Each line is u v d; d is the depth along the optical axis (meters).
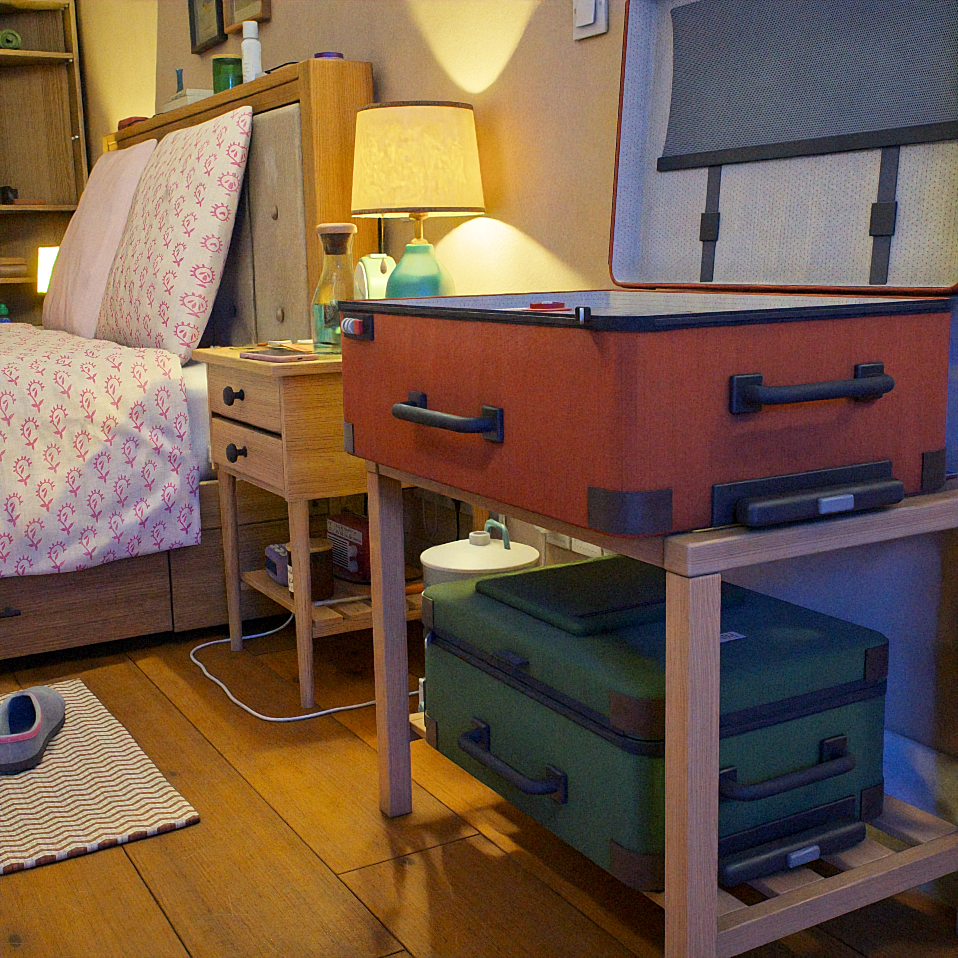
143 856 1.574
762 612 1.417
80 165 4.611
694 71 1.616
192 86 3.503
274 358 1.970
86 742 1.925
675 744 1.092
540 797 1.343
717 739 1.091
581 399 1.075
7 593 2.240
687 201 1.643
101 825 1.640
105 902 1.464
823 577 1.556
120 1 4.046
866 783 1.330
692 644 1.061
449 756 1.525
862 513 1.147
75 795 1.744
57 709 1.967
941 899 1.426
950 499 1.202
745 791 1.194
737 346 1.075
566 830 1.303
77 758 1.869
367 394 1.462
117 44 4.133
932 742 1.433
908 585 1.439
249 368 2.027
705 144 1.602
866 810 1.333
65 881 1.516
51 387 2.242
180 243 2.636
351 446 1.514
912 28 1.312
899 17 1.326
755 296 1.453
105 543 2.253
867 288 1.319
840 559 1.528
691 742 1.076
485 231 2.186
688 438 1.062
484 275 2.205
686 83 1.632
